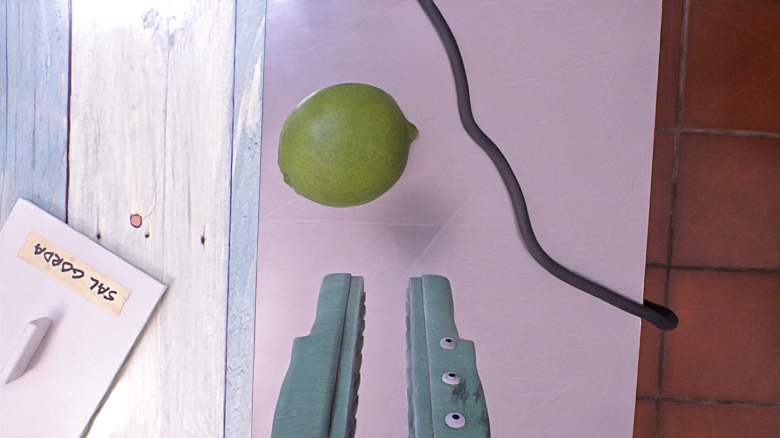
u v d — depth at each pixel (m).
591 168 0.373
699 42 1.173
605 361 0.379
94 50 0.380
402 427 0.386
